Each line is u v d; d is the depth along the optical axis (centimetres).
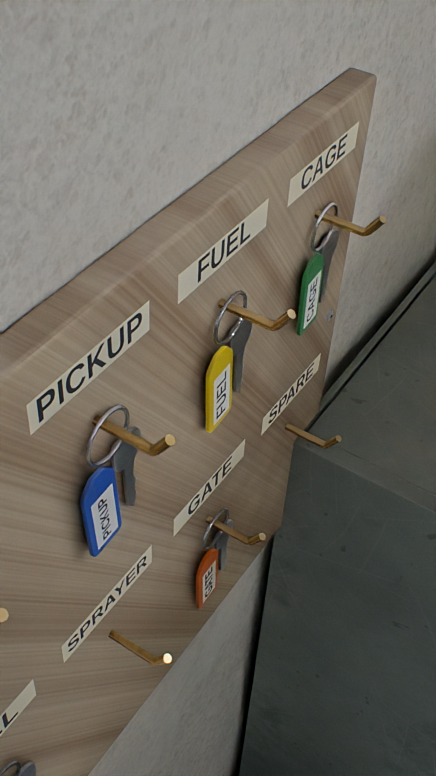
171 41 34.8
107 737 57.2
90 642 48.1
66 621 44.4
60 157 32.0
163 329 40.1
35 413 33.9
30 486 36.0
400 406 68.1
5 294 32.6
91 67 31.4
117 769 68.5
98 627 48.2
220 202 39.8
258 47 40.7
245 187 41.2
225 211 40.5
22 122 29.5
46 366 33.3
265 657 85.6
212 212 39.5
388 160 62.9
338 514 67.0
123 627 51.4
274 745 95.6
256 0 38.9
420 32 57.7
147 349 39.6
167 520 50.3
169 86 36.0
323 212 49.2
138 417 41.7
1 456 33.3
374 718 81.0
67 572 42.1
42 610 41.6
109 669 52.3
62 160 32.2
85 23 30.1
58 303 34.3
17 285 33.0
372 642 74.2
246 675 93.2
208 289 42.3
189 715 80.2
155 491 47.1
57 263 34.5
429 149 70.2
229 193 40.3
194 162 40.2
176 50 35.3
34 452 35.1
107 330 36.0
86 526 40.1
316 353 60.8
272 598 78.9
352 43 49.4
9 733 44.1
